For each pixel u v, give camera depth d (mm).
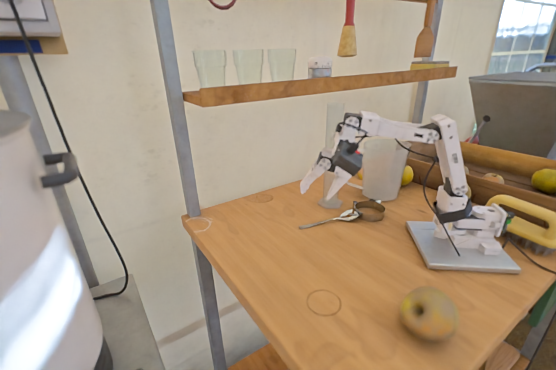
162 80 745
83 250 720
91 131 698
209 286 826
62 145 676
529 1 1672
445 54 1391
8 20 449
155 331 991
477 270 533
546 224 656
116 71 685
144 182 805
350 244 622
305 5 899
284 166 1060
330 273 542
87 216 756
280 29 879
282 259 583
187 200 722
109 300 670
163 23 568
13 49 525
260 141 969
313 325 439
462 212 543
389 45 1165
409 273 536
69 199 721
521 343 1333
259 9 823
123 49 678
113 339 576
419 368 376
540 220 664
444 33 1333
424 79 916
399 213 735
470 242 573
